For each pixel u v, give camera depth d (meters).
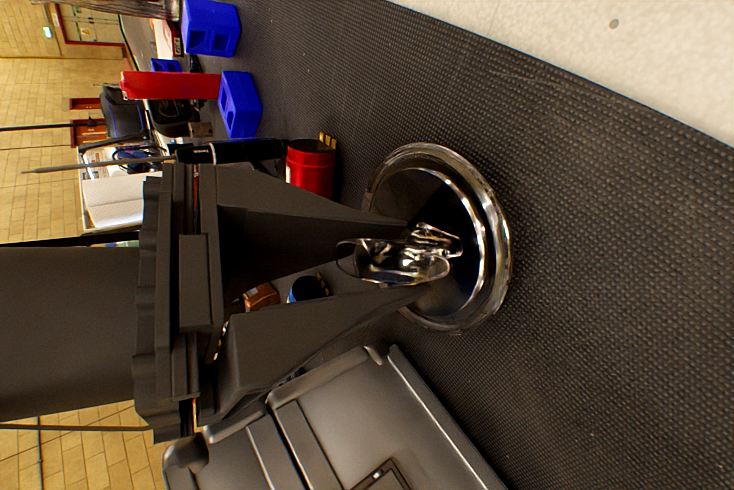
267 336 0.088
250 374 0.081
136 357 0.078
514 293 0.141
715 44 0.076
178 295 0.088
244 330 0.086
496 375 0.161
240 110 0.305
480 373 0.170
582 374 0.125
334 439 0.166
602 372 0.118
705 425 0.094
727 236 0.081
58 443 3.726
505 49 0.117
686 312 0.093
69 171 7.342
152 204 0.106
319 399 0.180
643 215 0.096
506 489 0.165
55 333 0.083
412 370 0.207
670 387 0.100
